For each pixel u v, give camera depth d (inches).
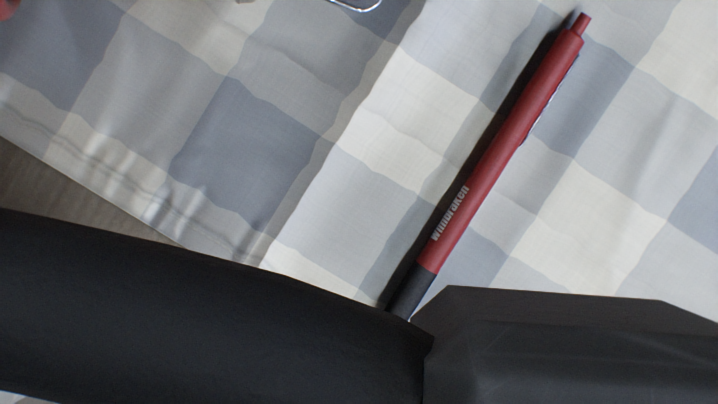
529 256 16.71
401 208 16.46
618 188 16.62
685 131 16.52
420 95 16.18
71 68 15.79
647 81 16.35
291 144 16.18
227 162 16.17
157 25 15.76
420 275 16.25
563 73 15.93
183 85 15.94
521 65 16.20
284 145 16.18
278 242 16.41
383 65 15.96
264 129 16.12
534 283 16.79
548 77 15.86
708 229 16.82
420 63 16.05
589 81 16.31
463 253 16.64
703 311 17.03
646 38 16.25
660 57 16.31
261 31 15.86
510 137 15.98
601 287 16.87
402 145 16.28
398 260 16.59
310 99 16.07
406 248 16.57
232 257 16.42
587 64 16.26
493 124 16.33
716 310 17.05
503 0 16.01
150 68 15.87
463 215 16.14
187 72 15.91
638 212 16.70
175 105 15.98
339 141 16.16
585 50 16.22
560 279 16.81
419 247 16.58
